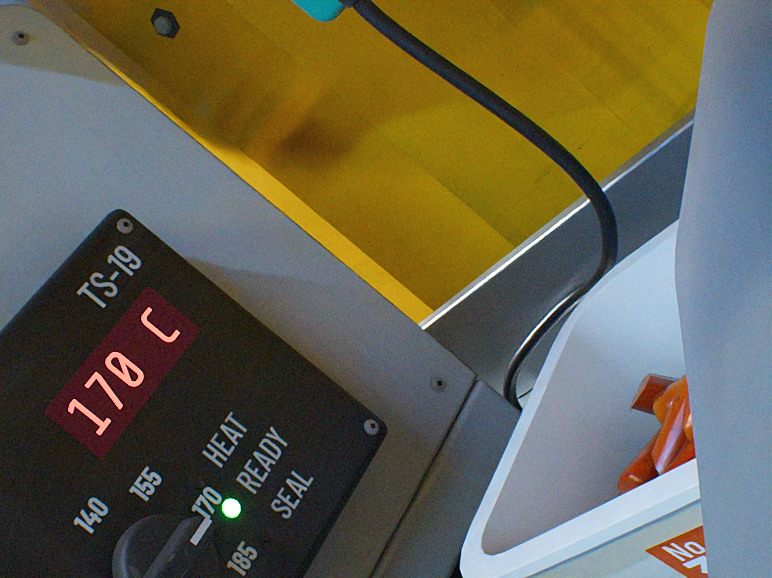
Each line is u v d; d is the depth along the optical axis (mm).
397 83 485
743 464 73
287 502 368
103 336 359
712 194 90
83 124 426
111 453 343
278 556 358
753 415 72
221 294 390
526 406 357
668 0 427
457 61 478
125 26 519
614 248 419
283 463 373
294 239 455
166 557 318
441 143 493
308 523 368
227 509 354
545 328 487
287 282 444
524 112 482
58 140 417
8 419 330
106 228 377
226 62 507
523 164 492
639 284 369
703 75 95
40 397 339
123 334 363
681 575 272
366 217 537
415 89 485
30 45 428
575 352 369
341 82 489
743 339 76
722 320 83
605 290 376
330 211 546
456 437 454
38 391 339
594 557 277
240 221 445
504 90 480
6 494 320
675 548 262
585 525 260
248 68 503
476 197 501
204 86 524
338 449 387
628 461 353
